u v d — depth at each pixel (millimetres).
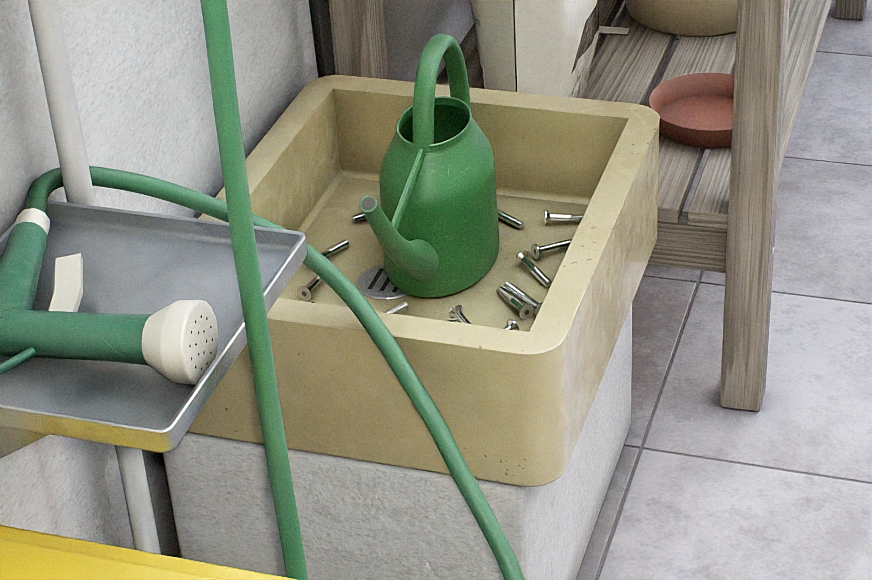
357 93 1777
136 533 1507
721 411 1955
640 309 2129
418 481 1491
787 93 2046
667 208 1847
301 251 1257
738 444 1905
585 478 1718
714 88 2040
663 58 2153
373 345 1424
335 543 1563
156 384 1145
